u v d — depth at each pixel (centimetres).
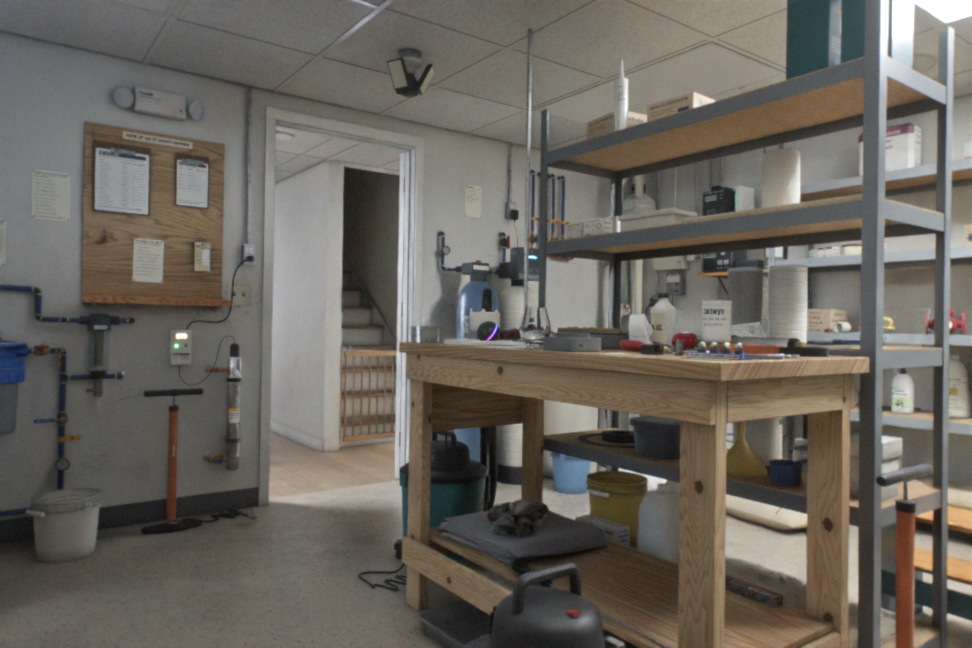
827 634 164.7
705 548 137.4
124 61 317.5
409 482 234.5
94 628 212.8
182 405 332.7
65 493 288.6
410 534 233.3
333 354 507.9
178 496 331.9
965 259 345.0
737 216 201.5
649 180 515.4
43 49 299.0
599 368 157.9
